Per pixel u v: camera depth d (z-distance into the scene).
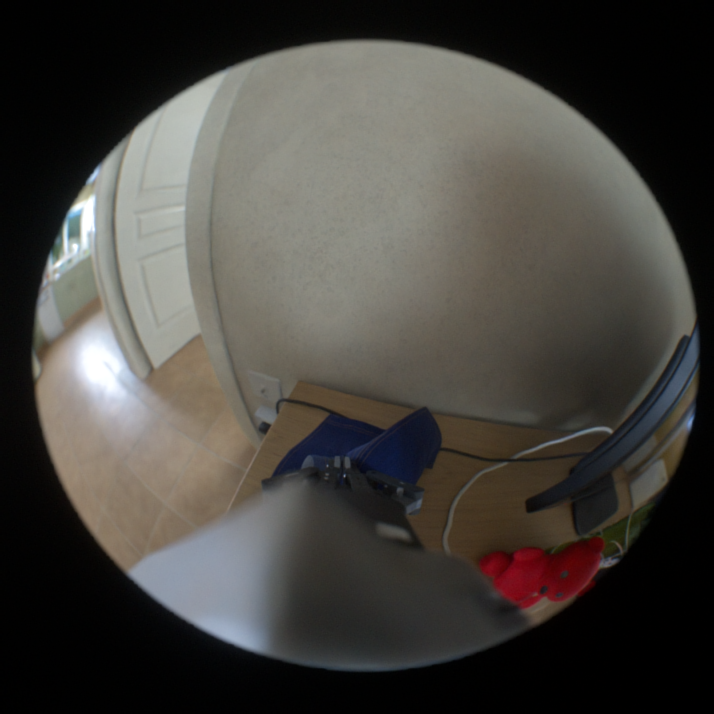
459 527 0.184
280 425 0.280
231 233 0.223
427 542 0.168
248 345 0.352
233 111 0.077
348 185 0.174
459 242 0.194
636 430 0.052
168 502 0.360
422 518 0.197
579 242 0.137
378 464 0.202
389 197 0.178
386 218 0.194
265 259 0.245
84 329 0.742
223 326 0.335
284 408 0.306
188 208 0.182
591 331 0.201
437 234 0.195
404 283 0.239
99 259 0.258
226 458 0.613
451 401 0.346
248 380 0.420
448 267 0.216
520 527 0.168
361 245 0.219
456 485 0.239
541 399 0.307
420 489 0.132
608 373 0.229
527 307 0.218
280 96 0.074
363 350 0.312
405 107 0.092
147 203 0.366
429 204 0.175
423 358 0.301
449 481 0.245
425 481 0.243
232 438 0.691
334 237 0.217
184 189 0.534
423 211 0.181
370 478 0.160
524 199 0.137
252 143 0.131
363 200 0.184
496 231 0.174
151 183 0.306
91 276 0.882
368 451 0.212
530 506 0.144
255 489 0.193
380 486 0.177
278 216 0.205
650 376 0.172
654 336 0.125
